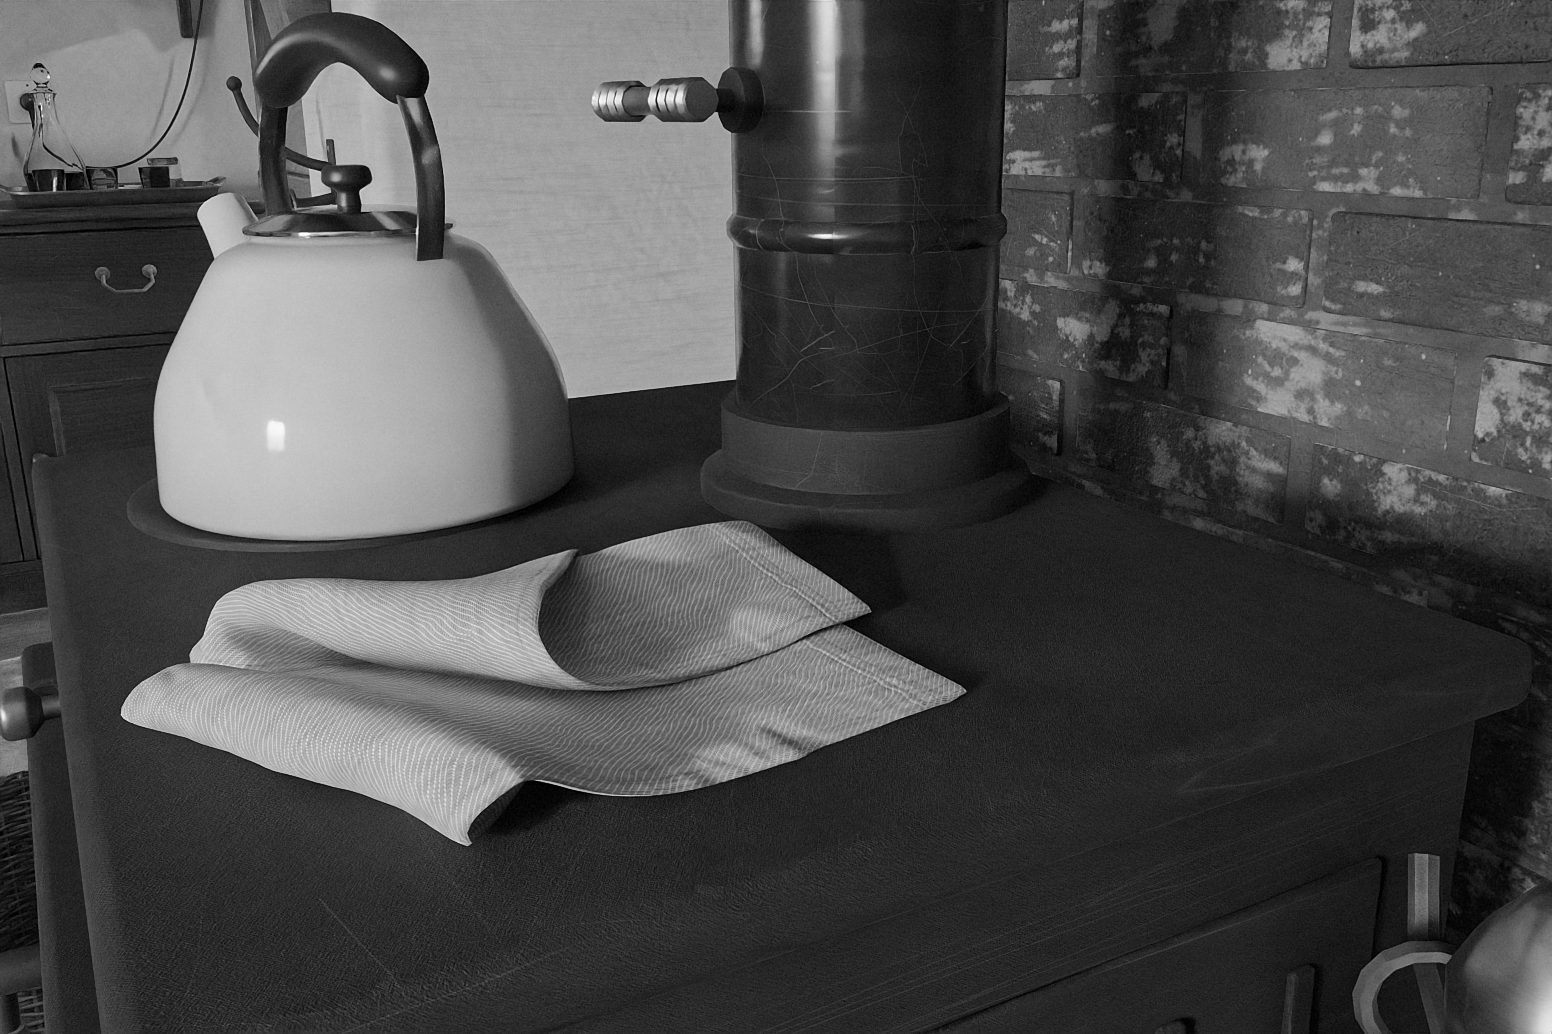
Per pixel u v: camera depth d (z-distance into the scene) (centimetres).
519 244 116.6
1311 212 85.0
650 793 37.1
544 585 44.3
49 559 59.7
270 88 65.5
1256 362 90.4
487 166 113.7
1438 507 80.2
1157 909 44.3
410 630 43.1
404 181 110.7
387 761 35.9
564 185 117.3
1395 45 77.9
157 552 60.0
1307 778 46.5
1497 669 47.4
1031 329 109.9
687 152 122.0
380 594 44.3
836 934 35.6
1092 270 102.5
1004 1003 41.6
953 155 59.3
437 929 32.1
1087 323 104.0
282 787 38.9
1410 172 78.5
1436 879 34.6
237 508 59.6
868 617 51.4
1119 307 100.8
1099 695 44.4
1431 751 49.7
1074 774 39.2
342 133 115.9
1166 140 94.5
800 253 60.3
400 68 59.2
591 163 118.0
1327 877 48.2
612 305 122.1
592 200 118.8
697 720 42.0
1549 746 76.5
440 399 60.0
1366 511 84.6
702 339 127.2
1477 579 78.6
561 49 114.3
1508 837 79.1
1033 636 49.4
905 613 51.7
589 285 120.6
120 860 35.2
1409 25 77.0
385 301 60.0
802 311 61.0
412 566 57.7
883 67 57.3
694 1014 36.1
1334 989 49.7
